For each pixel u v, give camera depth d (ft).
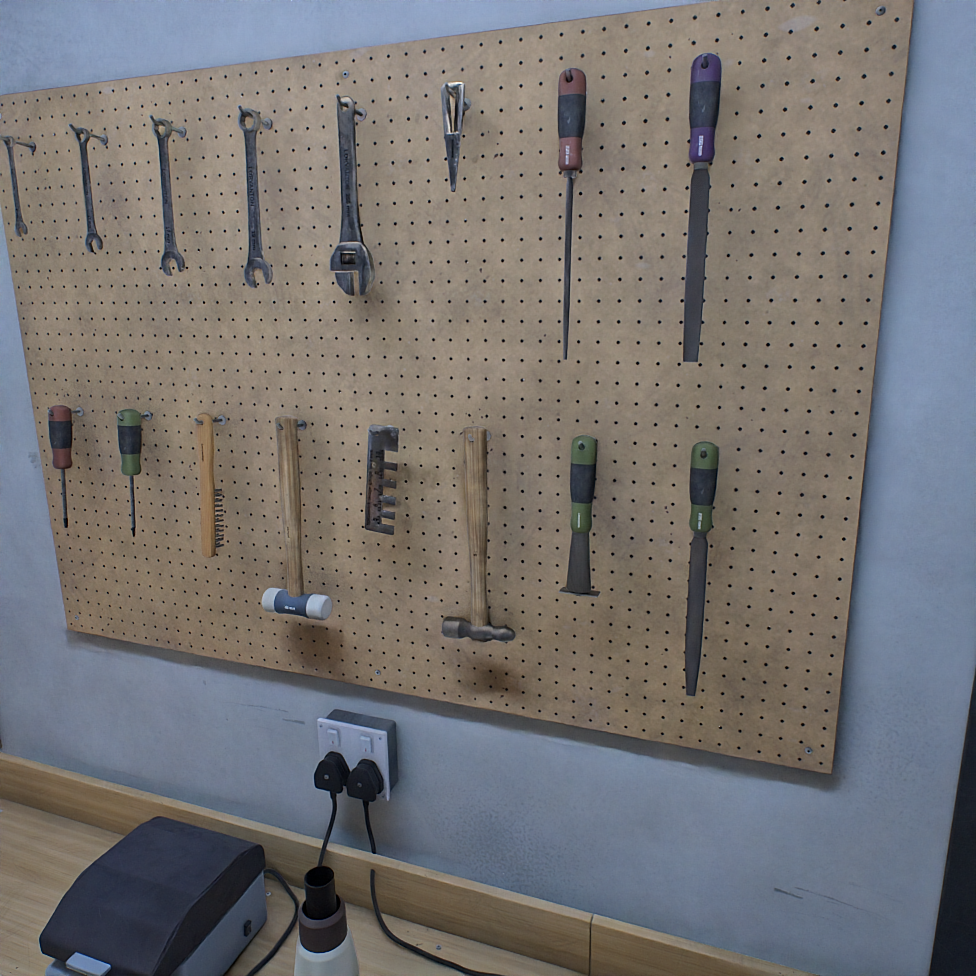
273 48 3.471
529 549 3.536
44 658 4.998
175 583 4.359
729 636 3.300
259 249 3.471
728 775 3.514
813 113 2.748
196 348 3.931
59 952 3.373
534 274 3.234
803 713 3.265
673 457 3.207
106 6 3.722
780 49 2.738
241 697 4.465
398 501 3.722
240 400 3.910
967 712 3.089
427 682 3.908
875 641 3.151
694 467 3.012
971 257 2.732
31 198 4.081
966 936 3.274
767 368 2.998
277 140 3.505
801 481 3.051
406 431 3.618
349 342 3.615
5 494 4.768
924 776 3.207
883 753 3.245
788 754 3.330
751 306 2.967
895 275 2.826
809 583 3.132
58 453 4.176
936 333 2.823
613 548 3.392
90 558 4.552
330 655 4.088
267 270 3.471
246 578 4.168
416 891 3.901
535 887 4.042
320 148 3.440
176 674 4.608
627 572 3.395
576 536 3.236
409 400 3.575
